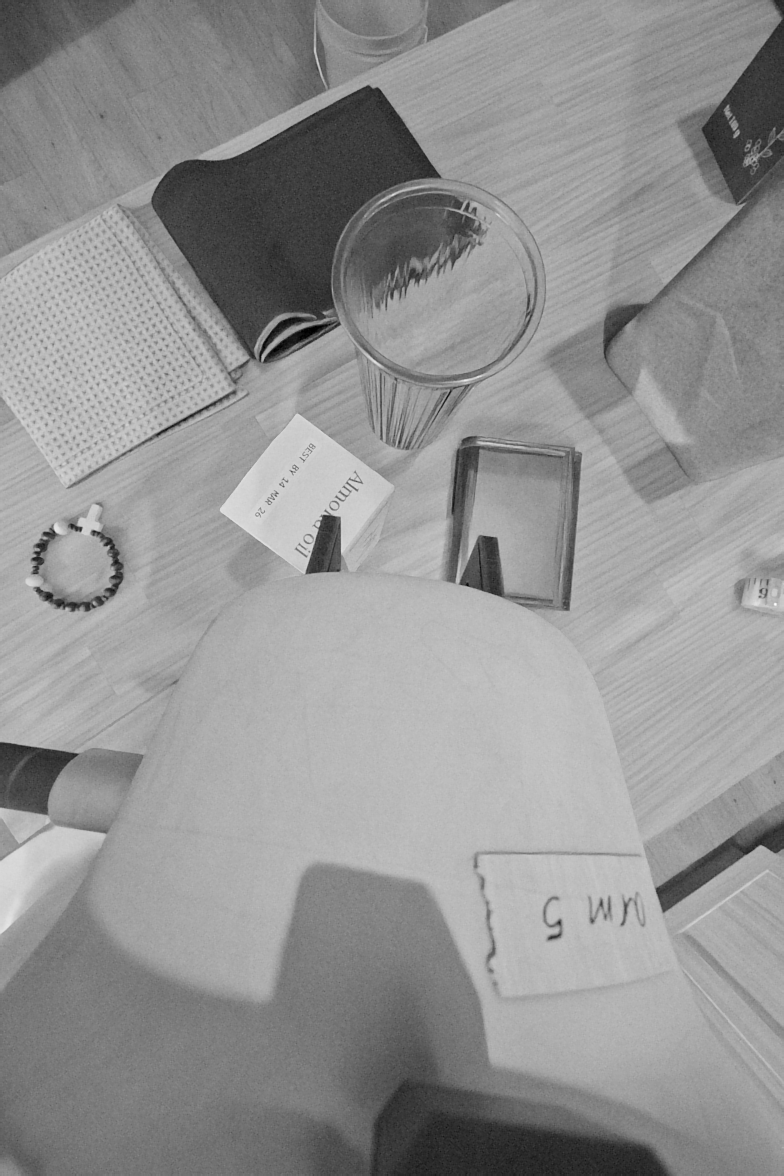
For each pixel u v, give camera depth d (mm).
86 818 51
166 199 252
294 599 54
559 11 287
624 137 286
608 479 276
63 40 1193
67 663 253
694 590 277
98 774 53
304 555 134
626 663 272
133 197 265
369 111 272
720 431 241
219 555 260
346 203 268
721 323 207
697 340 222
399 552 267
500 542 250
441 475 270
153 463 260
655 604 275
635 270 283
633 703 272
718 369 221
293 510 134
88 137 1187
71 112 1186
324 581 56
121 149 1191
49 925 129
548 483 253
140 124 1197
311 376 268
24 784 52
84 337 254
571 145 284
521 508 251
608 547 275
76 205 1178
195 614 258
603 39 288
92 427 252
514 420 274
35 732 250
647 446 279
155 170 1194
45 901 143
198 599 259
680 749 272
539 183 281
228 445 263
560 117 284
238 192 255
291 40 1232
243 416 264
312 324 254
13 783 52
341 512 135
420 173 271
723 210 288
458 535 252
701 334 218
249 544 262
